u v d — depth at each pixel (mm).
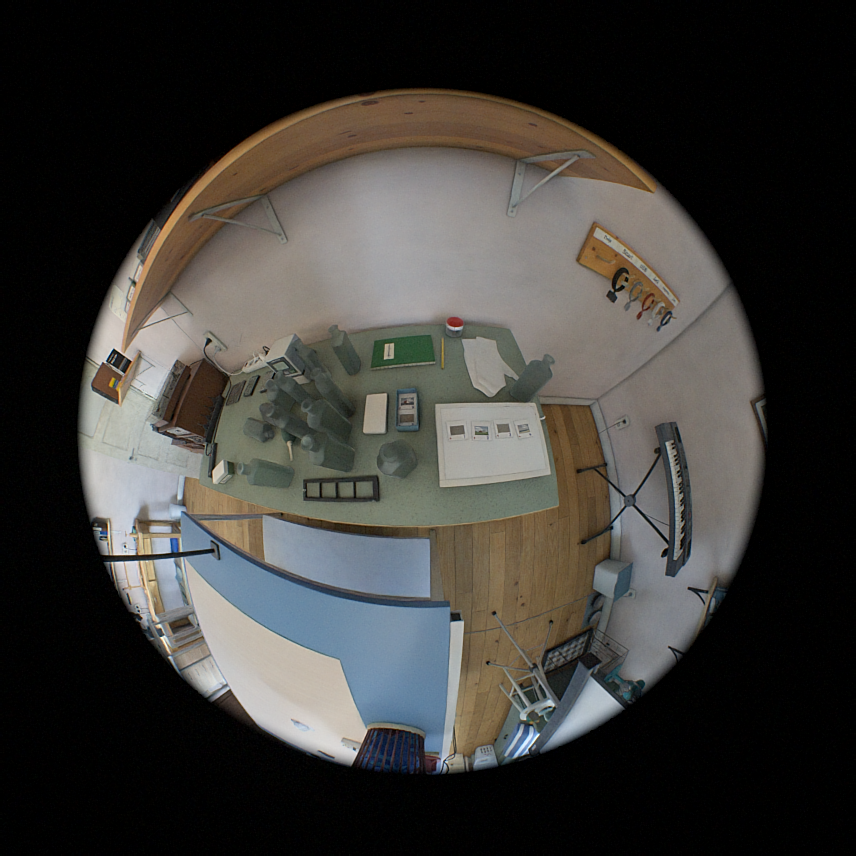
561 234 204
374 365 530
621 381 844
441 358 539
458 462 398
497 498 397
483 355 535
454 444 413
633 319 355
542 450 397
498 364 522
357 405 497
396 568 753
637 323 360
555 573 821
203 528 280
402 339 568
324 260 323
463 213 223
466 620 760
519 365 530
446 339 575
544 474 374
